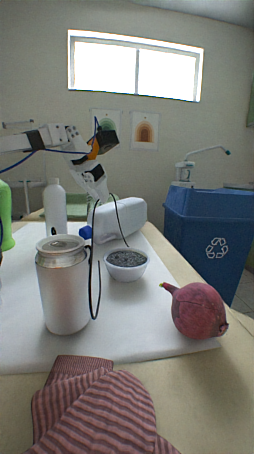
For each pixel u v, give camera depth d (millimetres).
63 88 1505
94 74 1583
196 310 185
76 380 137
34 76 1444
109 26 1408
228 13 1410
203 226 919
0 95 1448
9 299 261
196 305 188
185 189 927
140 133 1694
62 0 1307
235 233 935
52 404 124
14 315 230
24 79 1440
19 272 339
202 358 183
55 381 152
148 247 503
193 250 961
